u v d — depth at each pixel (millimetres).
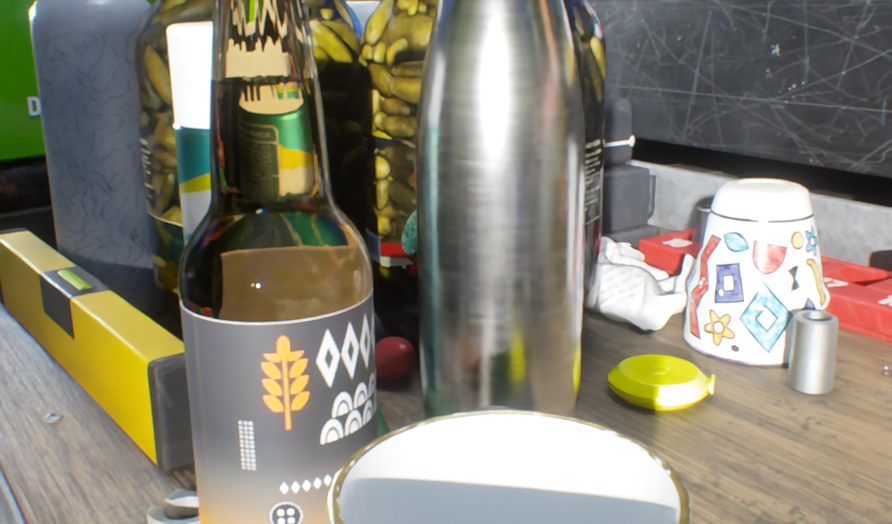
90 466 414
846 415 451
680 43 776
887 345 538
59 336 517
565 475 242
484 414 244
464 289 376
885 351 529
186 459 407
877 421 444
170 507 371
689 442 427
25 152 1828
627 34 824
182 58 381
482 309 376
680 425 444
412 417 457
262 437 281
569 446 240
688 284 544
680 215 790
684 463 408
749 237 506
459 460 245
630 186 735
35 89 1818
